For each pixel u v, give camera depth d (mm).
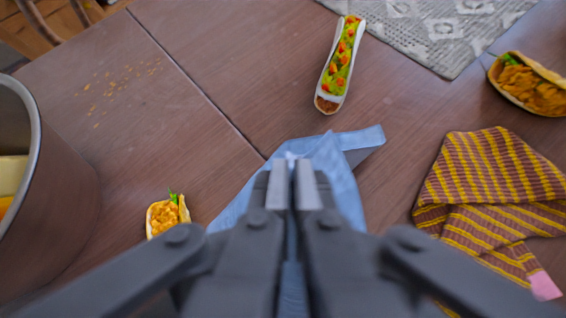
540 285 225
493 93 317
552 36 342
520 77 285
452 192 255
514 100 295
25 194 187
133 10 486
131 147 349
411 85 336
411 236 51
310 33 401
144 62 420
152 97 384
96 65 431
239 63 392
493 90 318
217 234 61
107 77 415
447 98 321
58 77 430
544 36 344
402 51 360
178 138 346
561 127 288
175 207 252
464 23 366
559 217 246
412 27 379
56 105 402
